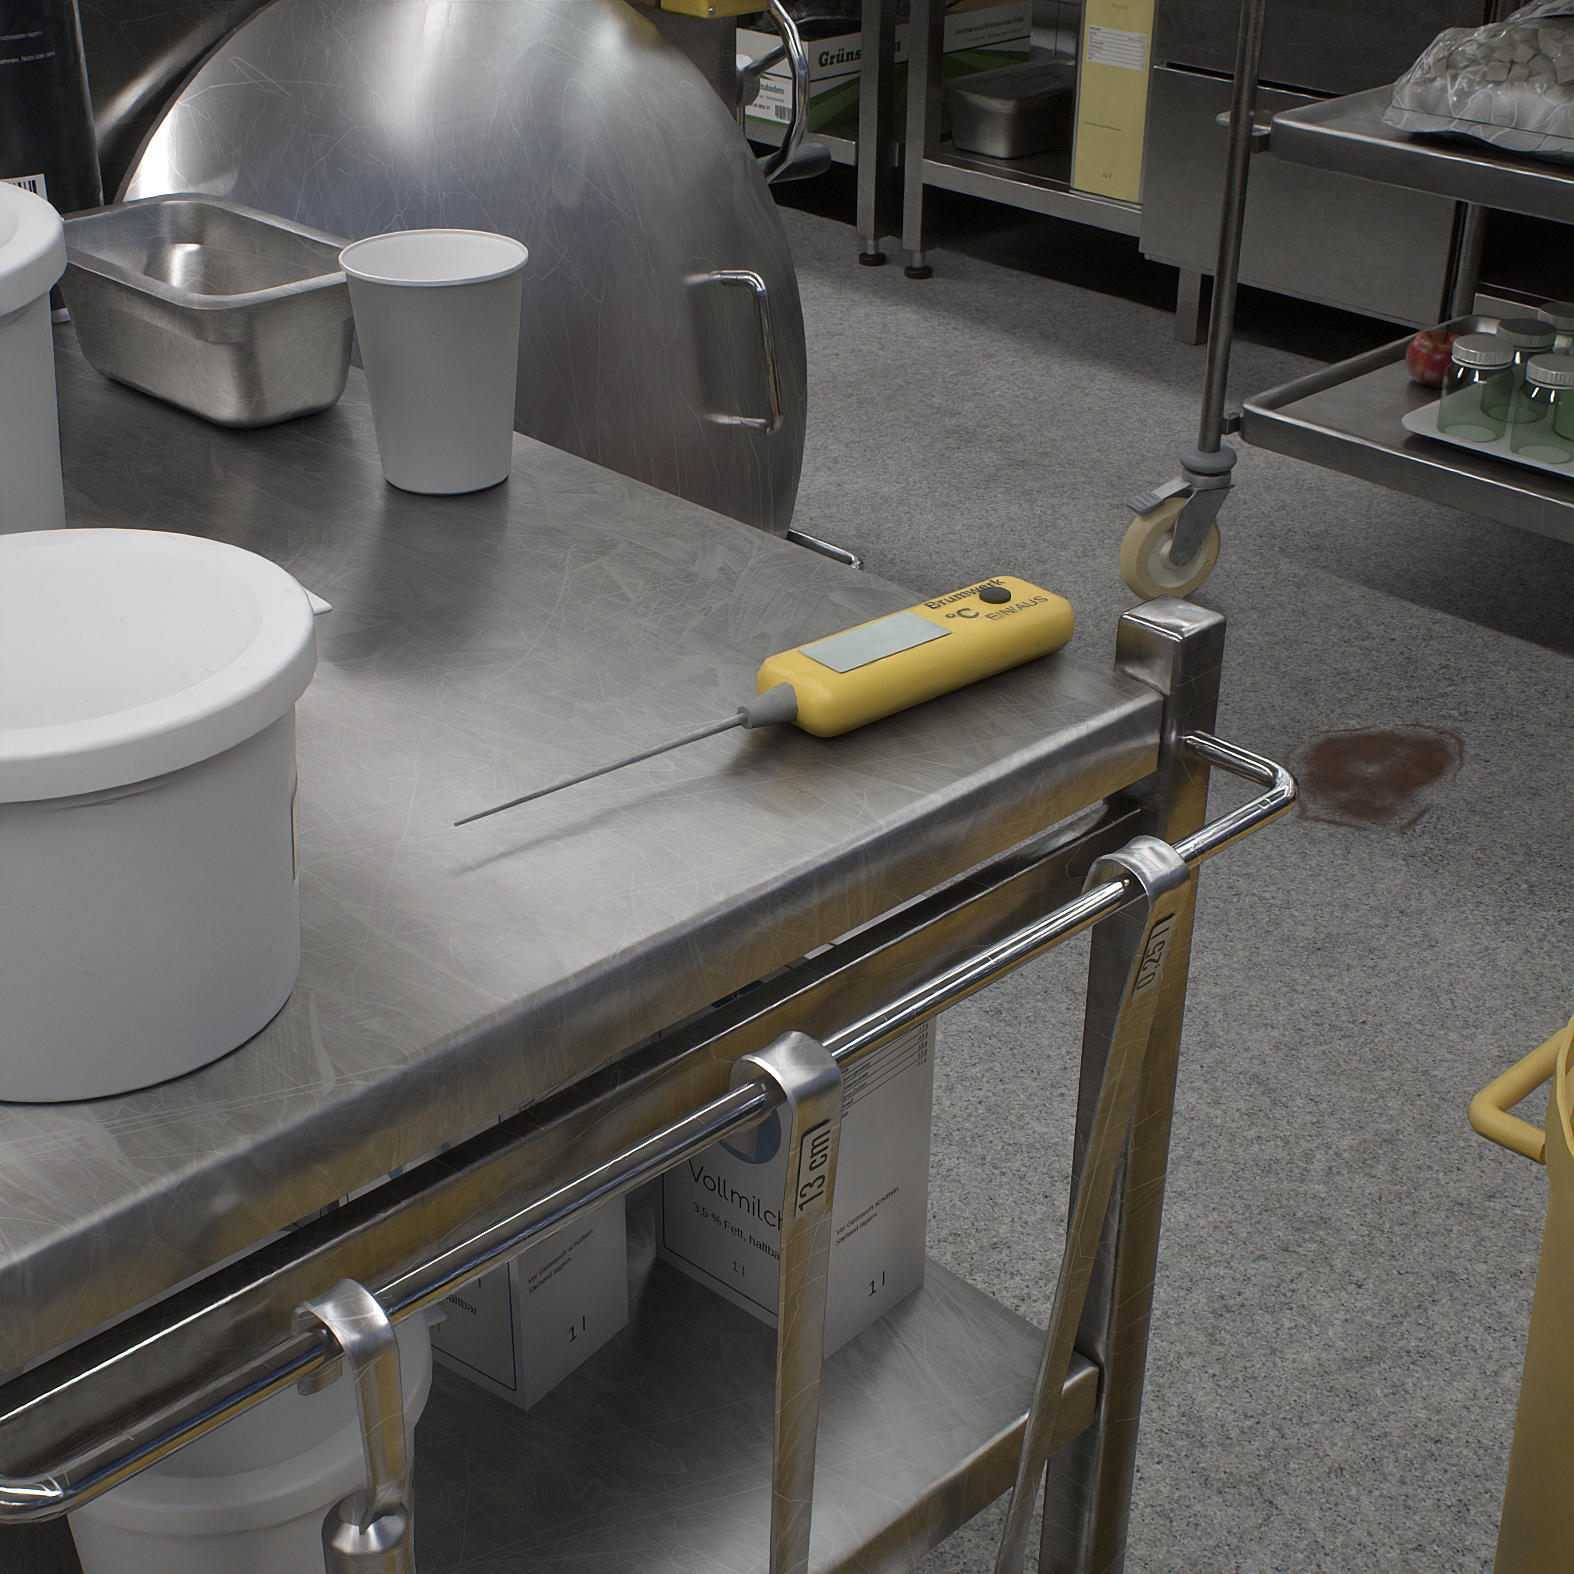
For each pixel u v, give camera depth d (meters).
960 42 4.036
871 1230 0.928
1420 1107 1.825
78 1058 0.571
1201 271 3.390
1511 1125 0.997
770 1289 0.942
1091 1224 0.806
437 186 1.525
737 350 1.736
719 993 0.675
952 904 0.758
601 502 0.936
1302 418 2.563
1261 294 3.751
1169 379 3.374
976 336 3.544
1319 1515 1.450
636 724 0.764
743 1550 0.846
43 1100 0.577
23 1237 0.534
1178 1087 1.846
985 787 0.734
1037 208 3.564
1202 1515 1.449
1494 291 3.084
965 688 0.790
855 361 3.434
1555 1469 0.917
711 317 1.709
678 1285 0.972
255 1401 0.524
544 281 1.587
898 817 0.711
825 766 0.739
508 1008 0.618
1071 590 2.703
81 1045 0.570
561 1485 0.873
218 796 0.559
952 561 2.776
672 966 0.656
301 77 1.469
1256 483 3.011
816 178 4.387
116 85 1.434
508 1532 0.852
